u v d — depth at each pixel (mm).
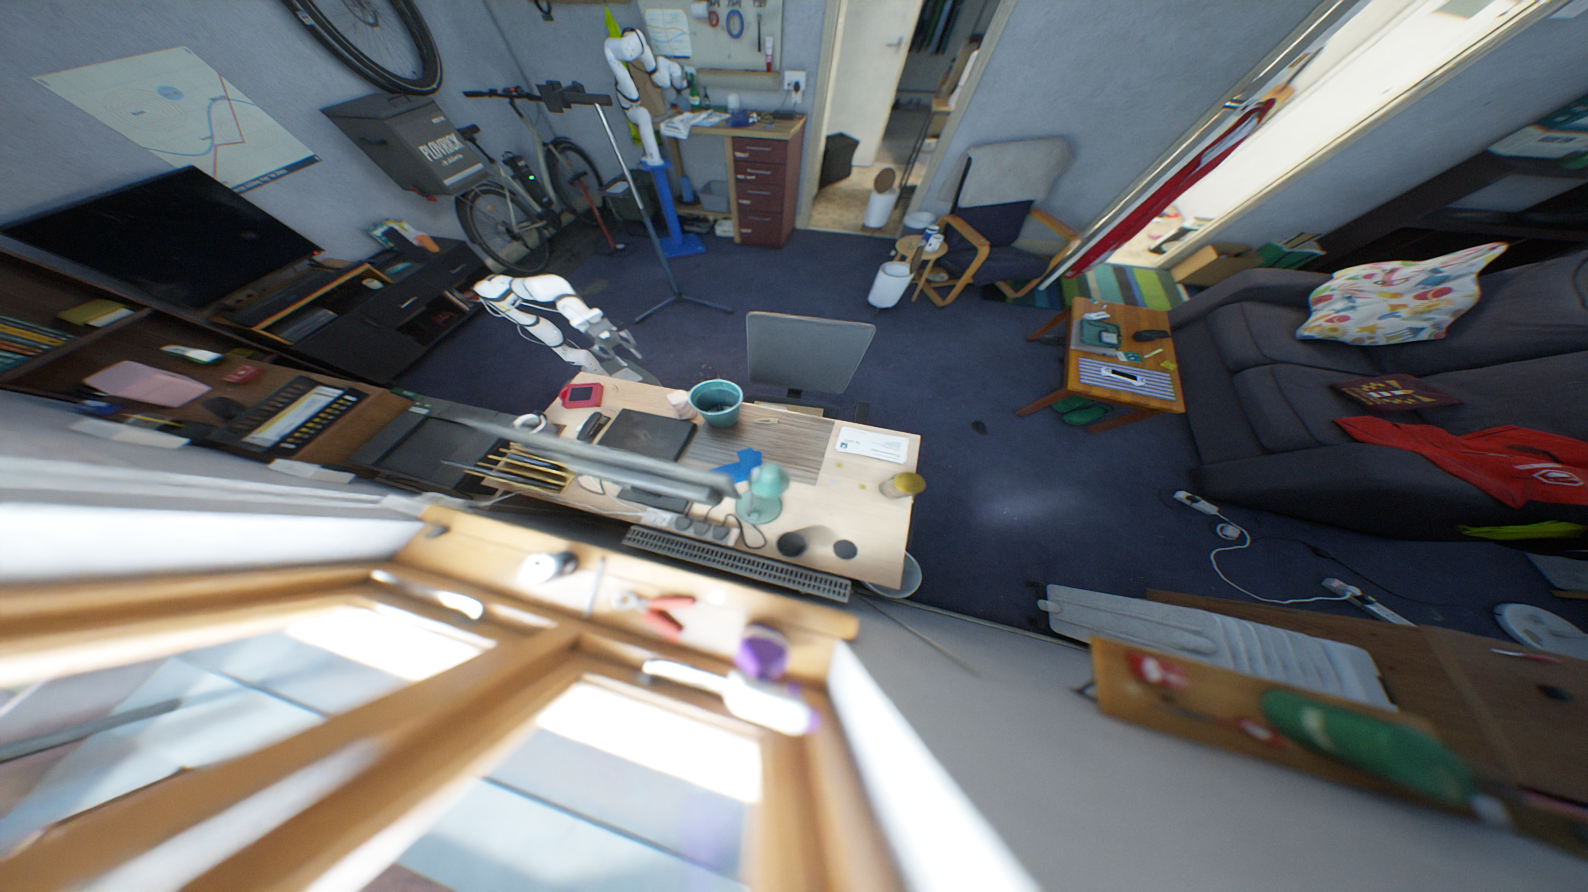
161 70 1237
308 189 1644
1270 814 283
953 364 2060
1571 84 1450
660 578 563
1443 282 1370
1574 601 1323
